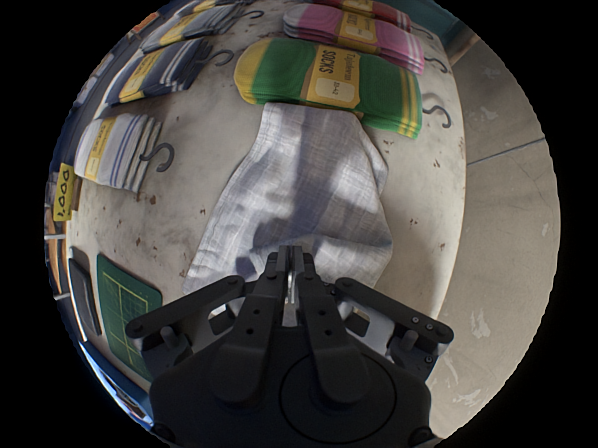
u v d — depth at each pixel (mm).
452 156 169
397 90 138
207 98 159
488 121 271
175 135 157
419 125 141
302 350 51
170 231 157
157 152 156
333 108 146
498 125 237
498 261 235
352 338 56
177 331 54
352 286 83
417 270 166
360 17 143
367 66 139
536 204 142
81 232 149
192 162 158
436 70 172
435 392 242
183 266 157
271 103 143
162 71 129
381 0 271
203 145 159
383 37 141
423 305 166
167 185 157
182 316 56
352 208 151
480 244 298
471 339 234
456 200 169
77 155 120
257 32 162
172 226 157
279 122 147
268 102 144
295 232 151
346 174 147
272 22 163
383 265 136
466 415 90
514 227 205
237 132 160
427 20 269
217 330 74
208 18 132
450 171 169
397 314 64
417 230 166
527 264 153
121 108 153
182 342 52
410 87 139
